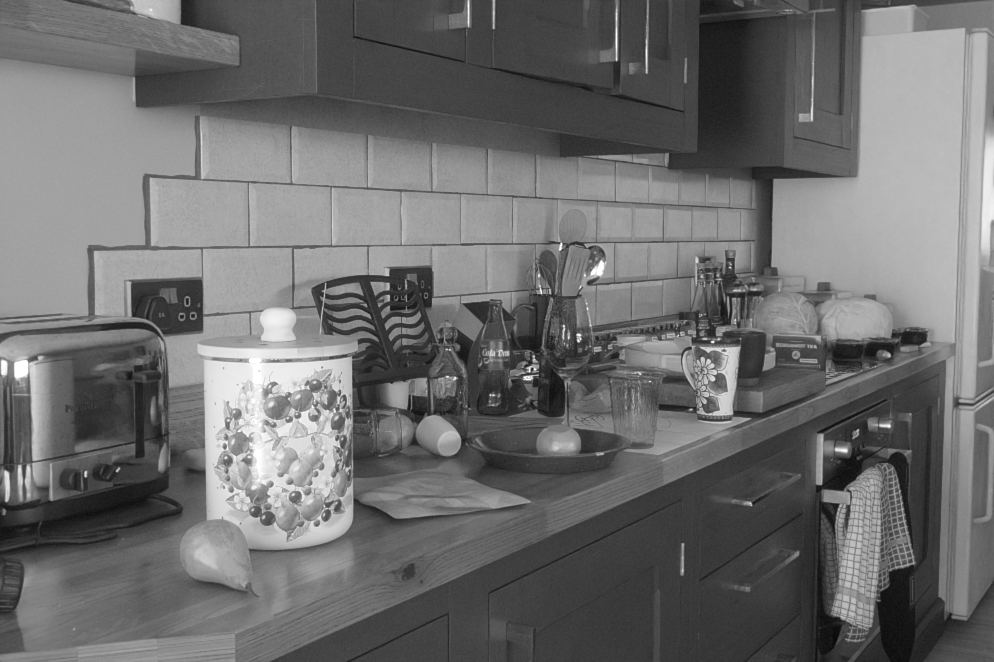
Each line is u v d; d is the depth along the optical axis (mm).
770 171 3819
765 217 3984
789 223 3860
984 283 3647
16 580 1014
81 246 1604
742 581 2121
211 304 1803
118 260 1647
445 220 2333
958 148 3572
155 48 1437
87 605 1047
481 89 1826
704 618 1968
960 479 3635
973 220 3564
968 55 3551
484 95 1834
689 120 2532
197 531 1107
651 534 1766
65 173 1577
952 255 3602
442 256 2329
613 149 2664
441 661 1294
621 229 3015
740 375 2183
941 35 3575
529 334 2571
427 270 2272
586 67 2051
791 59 3098
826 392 2465
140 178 1686
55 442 1298
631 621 1740
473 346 2200
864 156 3719
